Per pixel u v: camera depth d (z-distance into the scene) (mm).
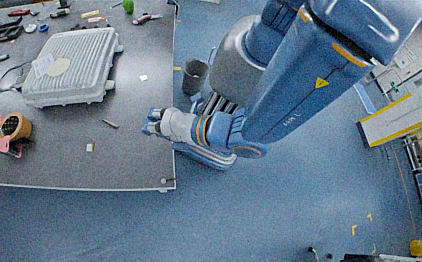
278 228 1291
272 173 1490
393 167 2346
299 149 1696
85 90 392
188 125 289
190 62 1422
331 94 110
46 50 378
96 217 971
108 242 927
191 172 1305
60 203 914
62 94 374
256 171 1456
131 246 965
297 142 1727
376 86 3827
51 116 397
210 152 1177
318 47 81
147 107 502
